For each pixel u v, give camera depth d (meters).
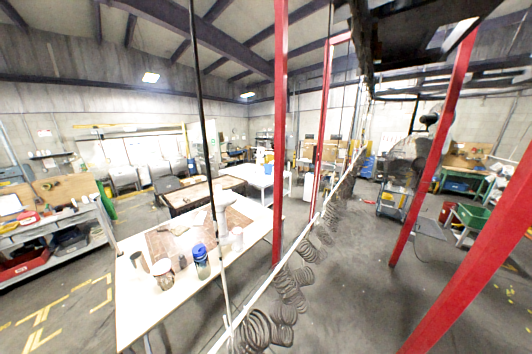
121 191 4.863
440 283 1.588
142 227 2.909
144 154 5.252
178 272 1.132
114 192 4.707
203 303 1.561
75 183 2.217
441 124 1.247
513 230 0.485
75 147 3.837
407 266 1.852
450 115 1.190
